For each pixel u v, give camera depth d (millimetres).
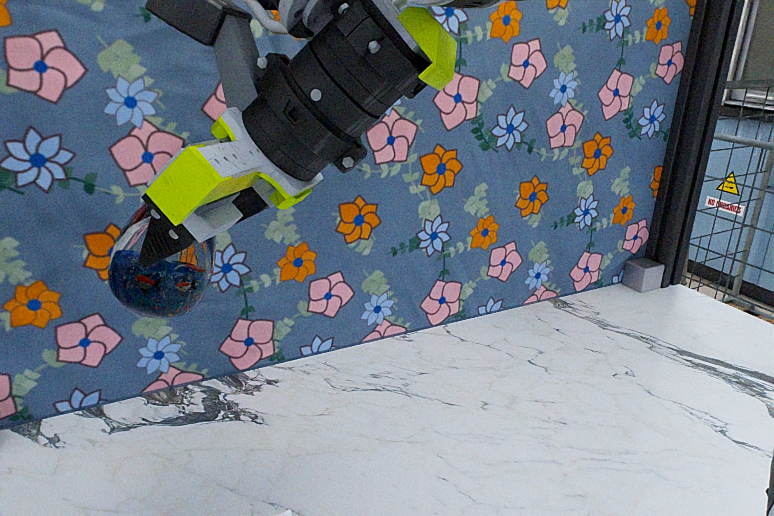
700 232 3217
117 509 466
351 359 678
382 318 711
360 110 335
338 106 331
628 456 544
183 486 491
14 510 462
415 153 657
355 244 660
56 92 481
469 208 718
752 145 1594
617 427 582
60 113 487
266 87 337
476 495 493
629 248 884
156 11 342
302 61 333
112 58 491
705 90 787
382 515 470
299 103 327
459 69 648
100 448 529
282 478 503
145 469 507
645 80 785
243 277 610
